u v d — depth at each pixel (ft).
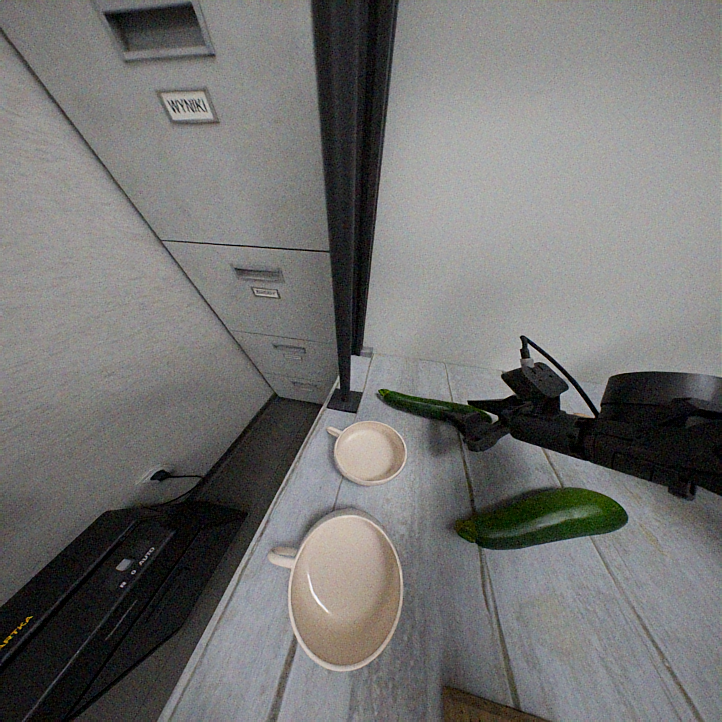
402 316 1.265
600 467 0.923
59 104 0.930
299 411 3.680
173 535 1.364
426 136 0.631
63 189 1.036
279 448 3.077
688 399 0.420
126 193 1.210
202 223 1.276
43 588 1.144
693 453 0.340
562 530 0.634
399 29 0.496
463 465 0.907
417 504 0.774
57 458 1.262
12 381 1.035
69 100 0.912
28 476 1.167
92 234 1.168
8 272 0.950
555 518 0.653
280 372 2.937
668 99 0.504
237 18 0.665
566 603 0.583
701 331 0.977
